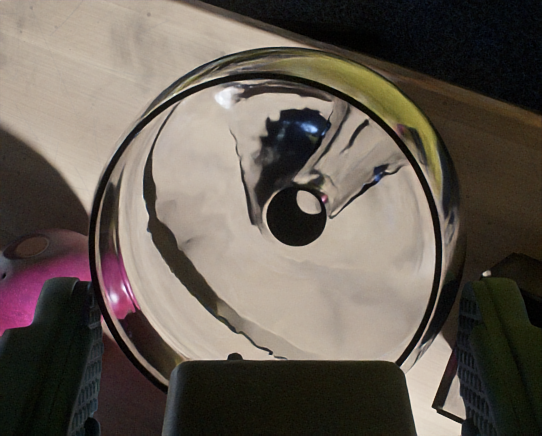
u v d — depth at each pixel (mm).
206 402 142
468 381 240
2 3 740
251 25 671
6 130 750
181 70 692
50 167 740
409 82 634
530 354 212
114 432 744
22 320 666
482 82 1421
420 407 655
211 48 682
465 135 625
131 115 710
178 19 688
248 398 143
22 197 752
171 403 143
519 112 621
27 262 673
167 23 692
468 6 1416
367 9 1470
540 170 610
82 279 673
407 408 142
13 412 194
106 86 715
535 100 1397
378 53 1472
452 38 1430
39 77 735
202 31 683
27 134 744
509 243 622
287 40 662
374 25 1469
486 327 223
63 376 206
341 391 145
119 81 711
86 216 733
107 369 740
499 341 218
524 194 615
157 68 698
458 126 626
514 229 620
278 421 139
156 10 694
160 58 697
